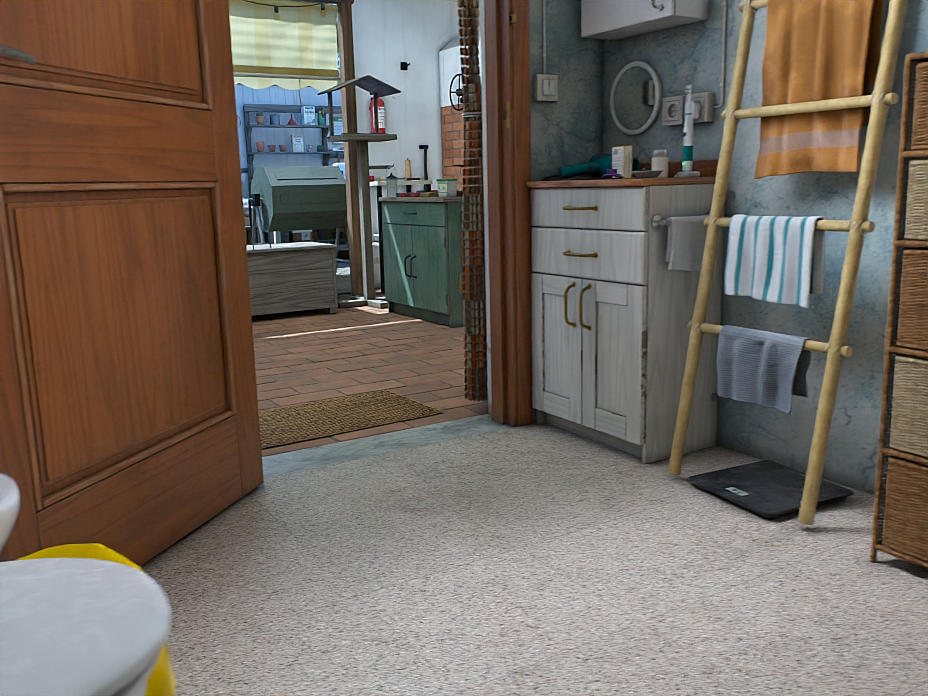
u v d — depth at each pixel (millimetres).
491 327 2897
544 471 2433
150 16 1852
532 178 2774
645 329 2394
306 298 5457
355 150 6059
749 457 2508
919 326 1666
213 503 2133
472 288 3007
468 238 3244
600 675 1424
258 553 1936
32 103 1531
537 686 1398
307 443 2762
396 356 4128
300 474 2462
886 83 1879
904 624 1560
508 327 2837
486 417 3009
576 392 2675
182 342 2000
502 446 2674
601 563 1840
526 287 2813
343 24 5874
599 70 2852
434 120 6970
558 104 2785
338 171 6339
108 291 1749
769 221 2110
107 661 686
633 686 1391
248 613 1663
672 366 2471
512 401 2870
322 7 5739
